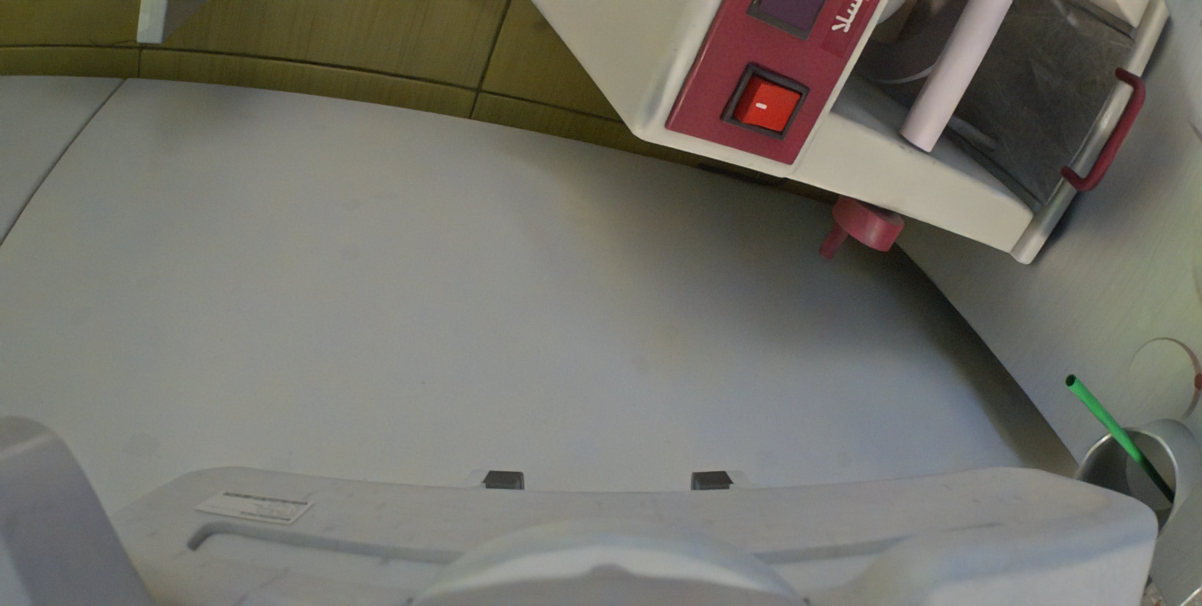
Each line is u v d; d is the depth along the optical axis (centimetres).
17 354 17.4
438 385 28.1
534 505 11.8
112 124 31.9
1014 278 43.5
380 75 49.9
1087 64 33.9
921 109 30.5
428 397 27.3
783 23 22.8
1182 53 28.4
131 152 30.7
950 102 29.6
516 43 52.2
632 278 41.9
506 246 39.1
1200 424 27.5
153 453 18.6
